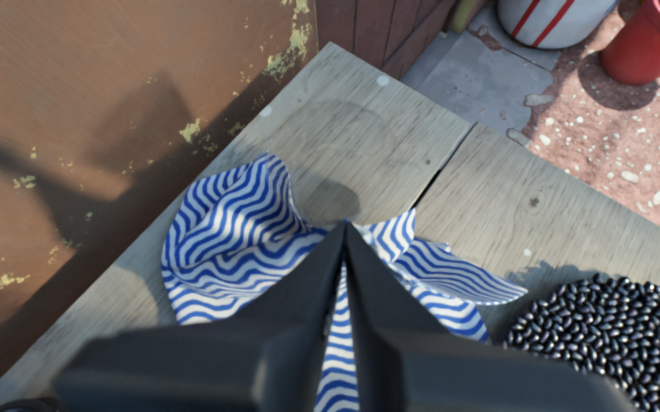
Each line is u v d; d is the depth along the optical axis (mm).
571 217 272
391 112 314
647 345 222
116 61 220
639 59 1055
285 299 68
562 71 1190
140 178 305
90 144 243
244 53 318
